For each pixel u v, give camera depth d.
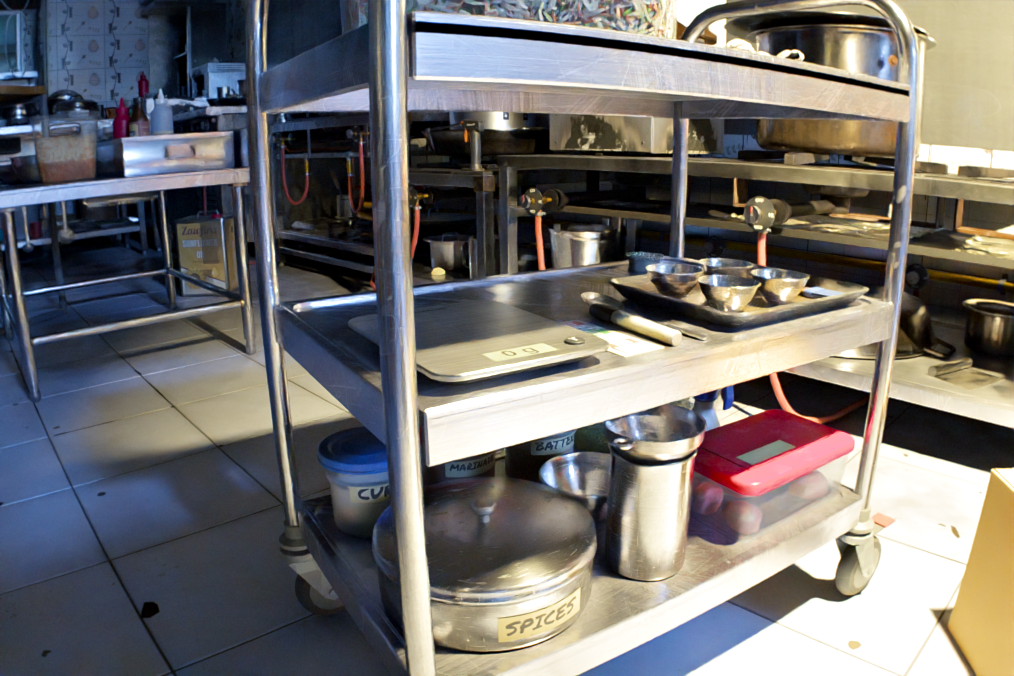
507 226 2.139
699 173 1.617
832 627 0.895
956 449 1.431
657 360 0.607
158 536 1.121
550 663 0.625
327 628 0.917
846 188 1.649
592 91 0.918
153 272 2.683
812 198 2.168
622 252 2.675
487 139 2.313
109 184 1.739
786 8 0.880
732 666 0.836
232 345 2.272
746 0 0.933
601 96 1.005
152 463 1.397
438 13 0.432
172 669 0.809
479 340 0.619
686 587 0.719
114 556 1.049
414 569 0.517
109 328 1.837
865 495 0.894
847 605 0.940
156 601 0.944
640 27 0.590
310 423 1.634
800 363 0.728
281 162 3.424
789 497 0.911
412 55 0.431
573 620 0.666
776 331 0.694
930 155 1.861
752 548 0.786
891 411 1.670
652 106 1.060
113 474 1.337
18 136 4.028
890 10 0.749
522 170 2.245
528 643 0.634
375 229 0.453
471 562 0.639
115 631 0.866
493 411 0.525
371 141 0.439
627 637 0.677
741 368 0.673
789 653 0.851
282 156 3.411
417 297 0.874
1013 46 1.608
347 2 3.868
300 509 0.882
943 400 1.303
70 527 1.123
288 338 0.762
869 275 2.076
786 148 1.622
